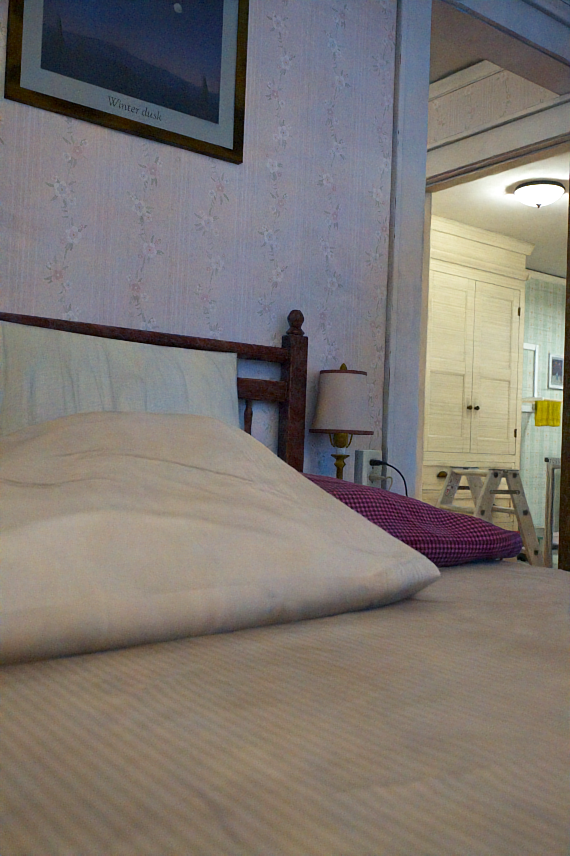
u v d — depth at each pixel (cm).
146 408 161.3
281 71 203.4
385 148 224.8
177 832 38.9
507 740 52.3
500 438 600.1
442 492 516.7
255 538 86.4
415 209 229.3
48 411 149.8
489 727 55.2
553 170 456.1
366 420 199.7
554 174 462.5
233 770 46.5
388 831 39.8
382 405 224.3
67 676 63.5
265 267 200.6
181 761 47.5
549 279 714.3
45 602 66.9
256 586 81.5
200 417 109.7
